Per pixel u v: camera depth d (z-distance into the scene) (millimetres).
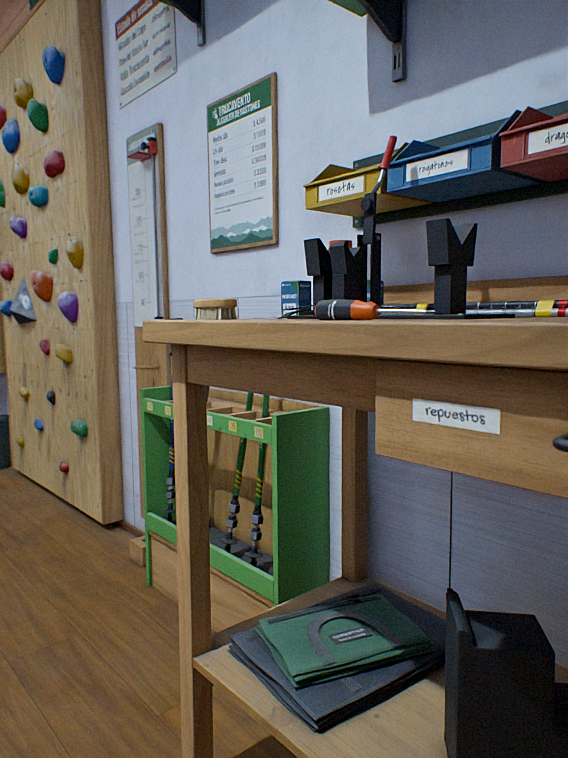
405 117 1231
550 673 717
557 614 1068
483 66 1093
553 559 1064
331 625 1058
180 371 1010
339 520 1477
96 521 2543
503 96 1068
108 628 1681
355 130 1337
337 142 1382
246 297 1712
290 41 1476
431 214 1187
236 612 1566
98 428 2366
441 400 592
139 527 2362
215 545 1756
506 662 722
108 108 2270
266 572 1571
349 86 1341
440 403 593
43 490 3004
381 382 650
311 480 1447
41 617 1748
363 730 876
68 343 2552
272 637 1025
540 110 1008
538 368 489
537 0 1012
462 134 1121
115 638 1629
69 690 1411
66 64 2315
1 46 3150
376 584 1278
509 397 536
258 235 1612
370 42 1286
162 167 1983
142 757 1199
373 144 1301
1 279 3218
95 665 1507
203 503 1047
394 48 1223
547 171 918
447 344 552
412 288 1226
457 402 578
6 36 3076
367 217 955
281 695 941
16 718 1320
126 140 2135
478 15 1094
